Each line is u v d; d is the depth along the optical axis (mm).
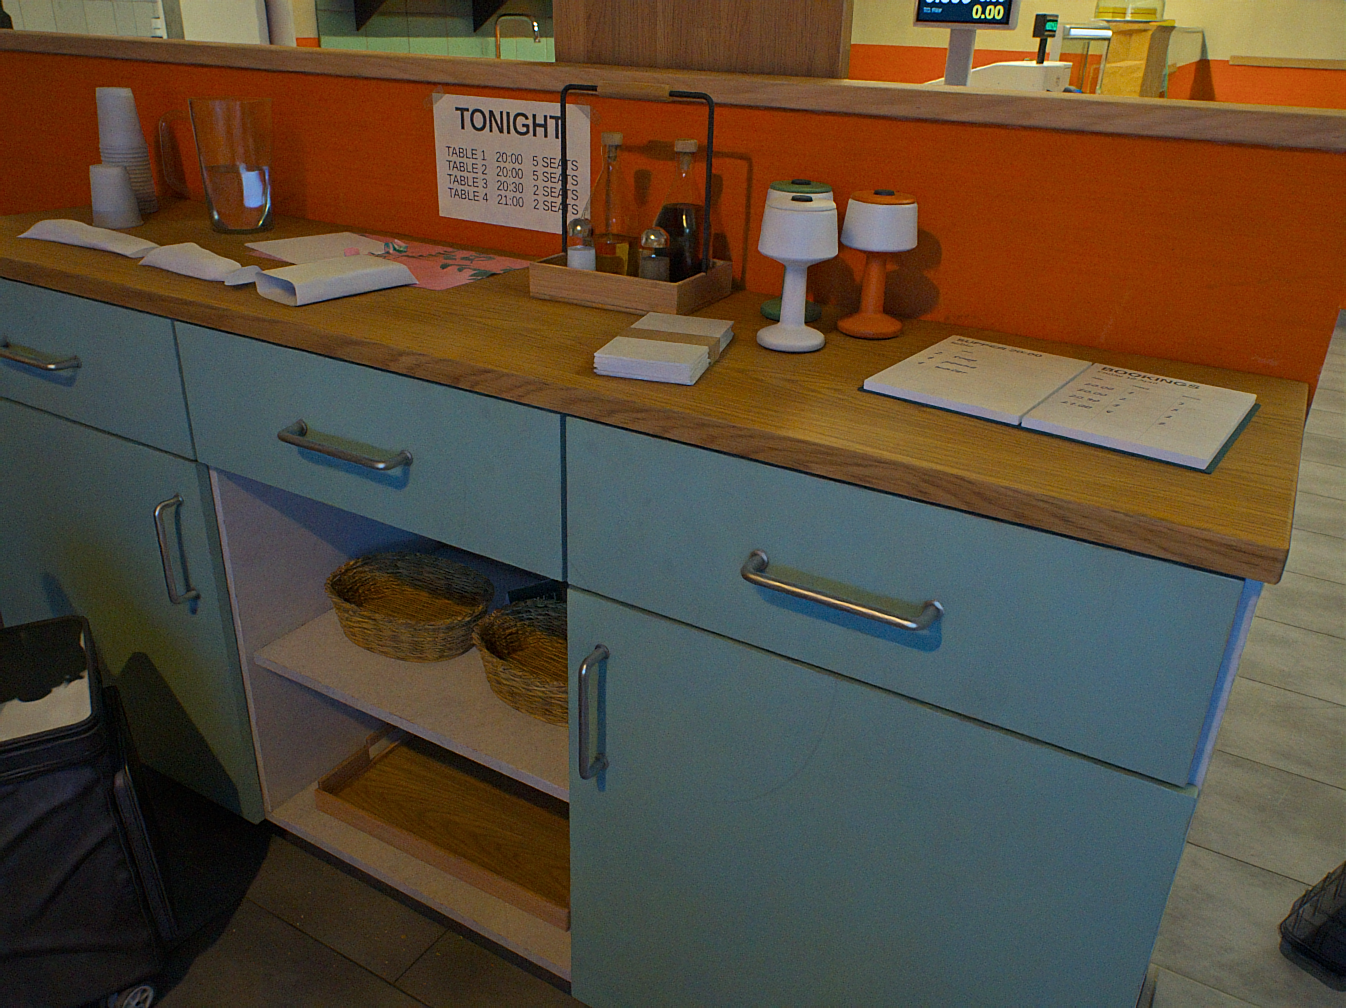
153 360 1308
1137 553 776
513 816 1588
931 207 1198
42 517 1590
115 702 1462
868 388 987
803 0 1303
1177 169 1061
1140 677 803
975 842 933
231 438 1282
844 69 1322
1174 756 811
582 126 1391
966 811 926
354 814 1551
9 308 1435
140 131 1667
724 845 1094
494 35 3985
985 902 950
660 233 1202
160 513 1359
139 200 1685
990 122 1125
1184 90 4395
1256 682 2191
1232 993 1476
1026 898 926
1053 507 786
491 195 1505
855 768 972
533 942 1383
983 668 869
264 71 1646
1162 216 1083
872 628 910
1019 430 907
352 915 1553
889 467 843
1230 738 2013
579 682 1062
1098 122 1072
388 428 1134
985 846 929
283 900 1575
